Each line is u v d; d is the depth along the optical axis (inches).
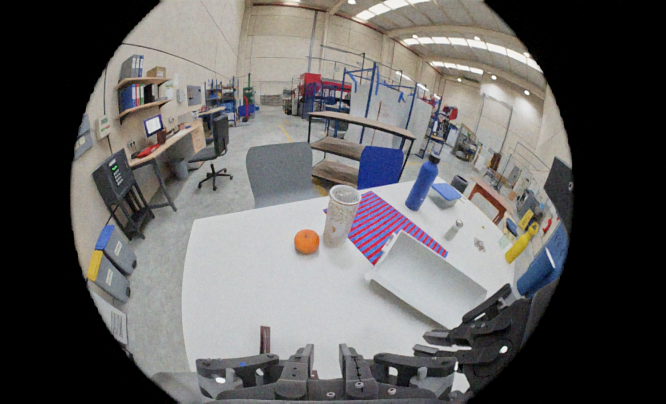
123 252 16.20
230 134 152.34
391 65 401.59
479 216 20.97
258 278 10.75
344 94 439.62
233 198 61.14
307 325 8.20
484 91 221.56
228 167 84.20
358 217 18.10
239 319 7.53
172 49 30.92
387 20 213.59
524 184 128.07
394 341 6.91
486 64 137.90
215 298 8.27
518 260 31.58
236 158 95.84
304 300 9.85
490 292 7.79
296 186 38.01
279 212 17.58
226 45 139.66
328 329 8.06
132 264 19.07
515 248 9.34
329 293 10.54
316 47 307.76
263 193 34.50
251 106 248.66
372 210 19.45
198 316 6.44
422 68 411.23
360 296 10.40
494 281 8.78
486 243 14.70
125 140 23.31
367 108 90.12
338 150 63.55
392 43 335.15
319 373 5.08
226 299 8.53
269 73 321.59
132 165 25.31
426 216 19.63
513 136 174.20
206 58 91.97
